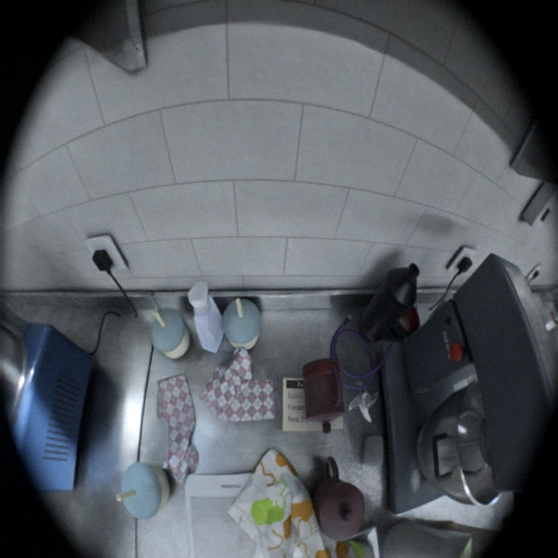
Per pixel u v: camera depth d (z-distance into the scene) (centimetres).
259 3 12.3
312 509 26.0
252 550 23.9
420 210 32.8
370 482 32.4
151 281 42.6
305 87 19.2
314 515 25.1
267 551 23.6
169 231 33.0
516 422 12.6
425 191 29.6
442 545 15.1
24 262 28.9
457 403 24.5
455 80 15.3
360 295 50.0
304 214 33.5
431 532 19.2
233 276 44.0
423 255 42.8
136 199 27.0
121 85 14.9
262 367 44.3
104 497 23.6
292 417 39.2
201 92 18.4
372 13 12.4
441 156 24.3
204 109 20.0
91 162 20.2
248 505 27.8
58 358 25.0
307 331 49.8
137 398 36.5
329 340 49.0
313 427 38.3
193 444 34.2
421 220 34.7
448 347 29.4
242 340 39.0
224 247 37.5
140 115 18.4
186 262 39.4
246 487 29.8
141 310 47.6
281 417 39.1
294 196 30.8
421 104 19.1
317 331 50.0
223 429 36.7
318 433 37.9
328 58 16.7
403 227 36.2
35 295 37.3
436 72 15.5
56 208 23.0
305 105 20.8
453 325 28.8
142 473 23.4
